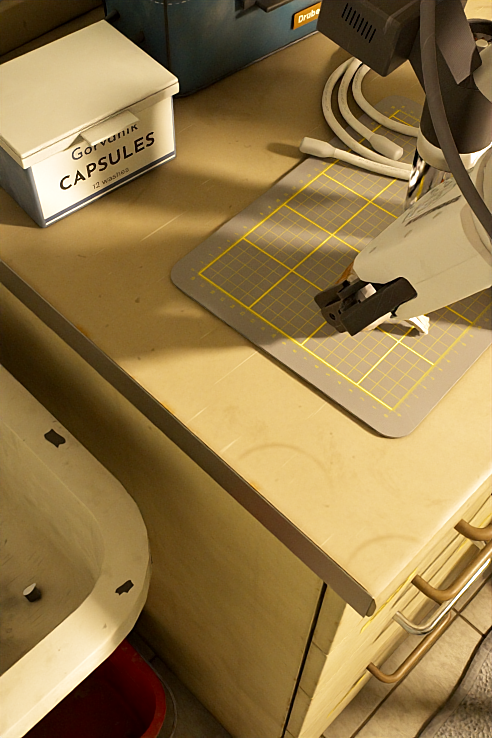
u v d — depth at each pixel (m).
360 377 0.576
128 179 0.680
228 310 0.607
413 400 0.566
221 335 0.598
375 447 0.548
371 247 0.492
